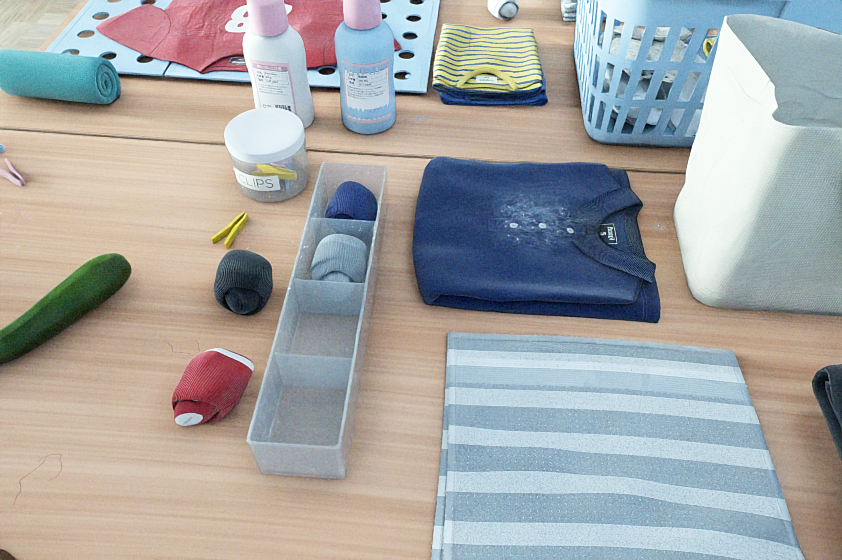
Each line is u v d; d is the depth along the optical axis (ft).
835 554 2.075
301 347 2.562
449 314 2.675
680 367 2.486
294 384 2.452
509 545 2.048
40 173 3.225
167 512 2.136
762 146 2.120
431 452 2.277
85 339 2.581
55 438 2.305
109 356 2.529
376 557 2.047
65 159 3.297
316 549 2.061
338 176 3.237
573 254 2.836
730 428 2.321
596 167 3.168
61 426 2.335
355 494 2.177
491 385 2.424
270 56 3.156
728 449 2.269
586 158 3.345
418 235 2.879
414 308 2.694
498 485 2.165
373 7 3.018
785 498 2.188
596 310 2.665
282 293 2.741
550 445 2.257
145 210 3.063
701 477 2.200
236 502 2.158
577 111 3.611
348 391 2.434
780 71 2.611
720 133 2.508
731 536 2.033
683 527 2.058
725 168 2.422
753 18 2.476
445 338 2.596
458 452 2.233
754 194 2.229
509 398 2.389
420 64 3.834
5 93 3.658
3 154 3.316
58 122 3.495
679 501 2.134
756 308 2.693
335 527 2.106
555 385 2.427
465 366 2.478
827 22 2.721
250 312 2.642
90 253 2.881
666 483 2.181
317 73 3.761
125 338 2.585
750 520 2.081
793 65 2.584
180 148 3.367
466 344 2.545
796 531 2.118
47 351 2.543
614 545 2.051
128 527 2.105
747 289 2.611
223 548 2.063
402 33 4.063
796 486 2.215
